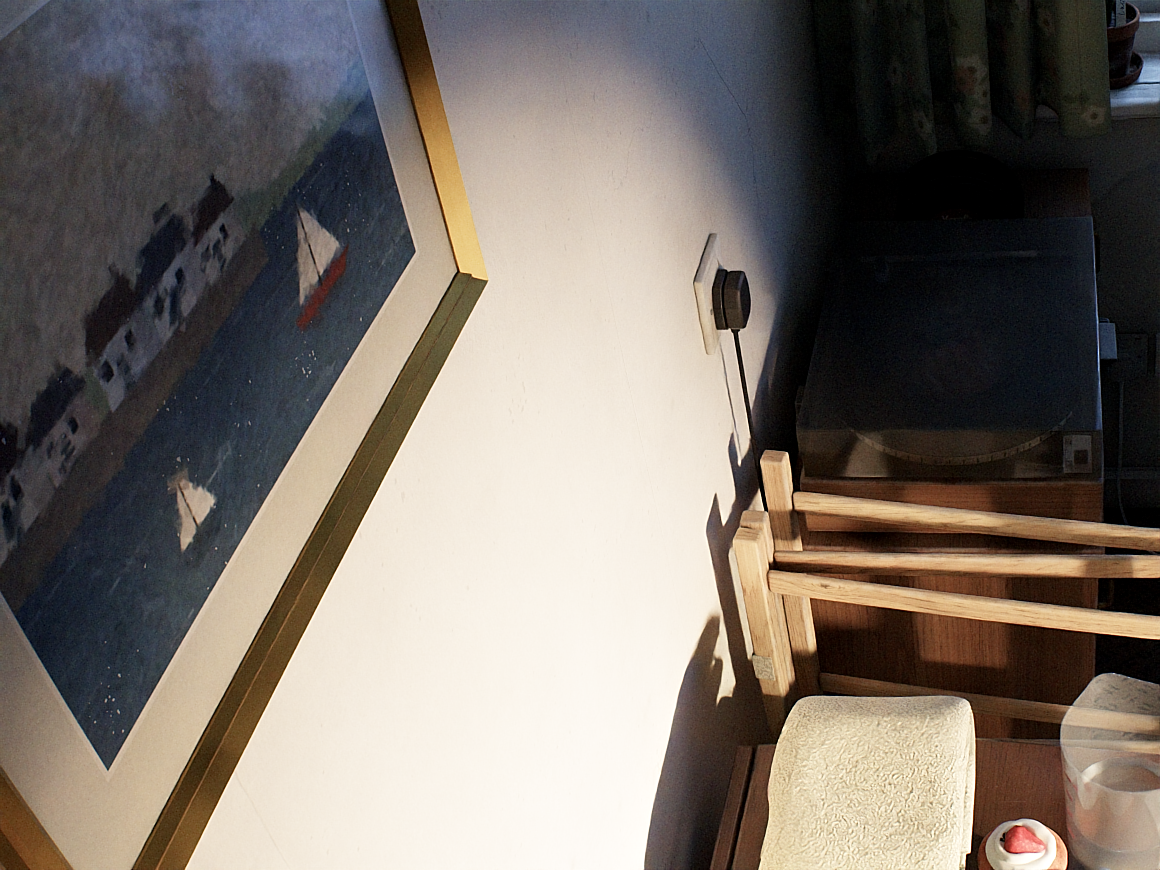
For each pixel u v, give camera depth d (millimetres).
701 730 1367
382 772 720
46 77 469
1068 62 1994
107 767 482
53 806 450
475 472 857
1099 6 1949
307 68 648
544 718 955
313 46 654
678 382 1315
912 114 2067
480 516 862
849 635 1705
